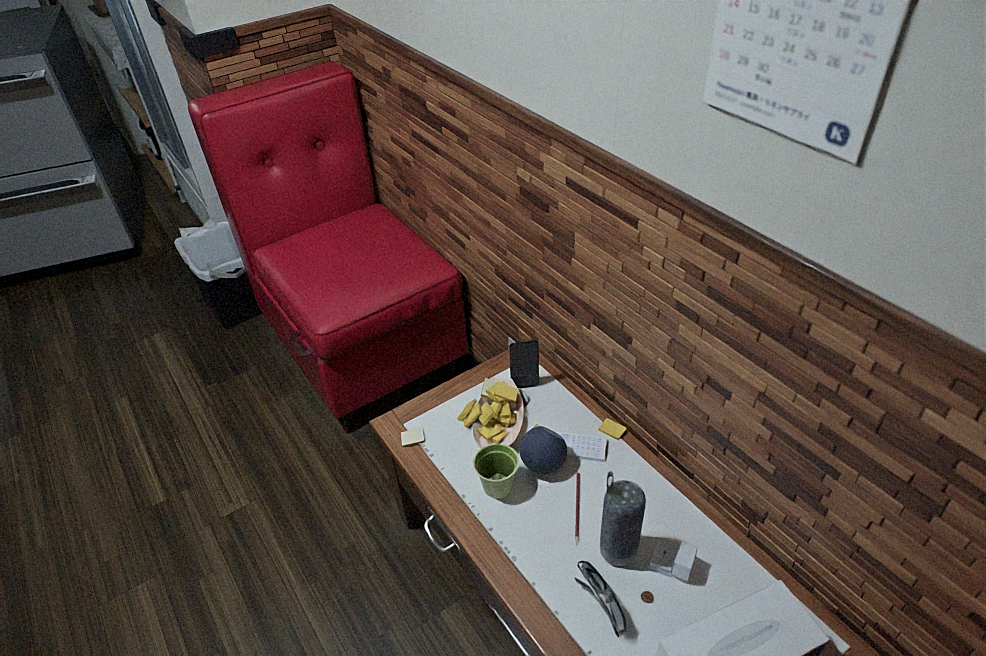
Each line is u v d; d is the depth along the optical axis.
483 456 1.430
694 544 1.330
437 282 1.935
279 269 1.996
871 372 0.980
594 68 1.204
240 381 2.293
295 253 2.049
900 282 0.890
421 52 1.694
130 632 1.665
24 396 2.293
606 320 1.490
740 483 1.332
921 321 0.881
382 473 1.981
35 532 1.892
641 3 1.056
